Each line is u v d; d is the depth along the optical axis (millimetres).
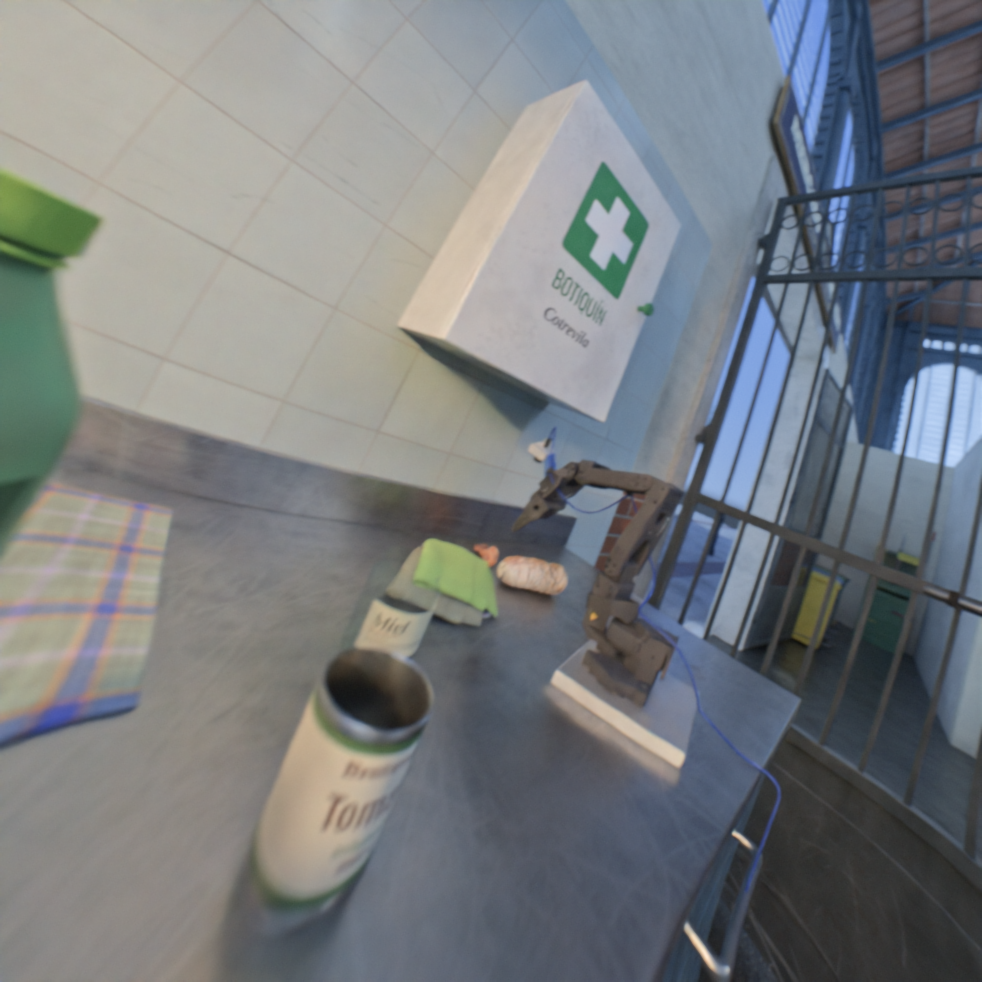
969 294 8959
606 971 158
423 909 155
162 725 178
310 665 280
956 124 5710
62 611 203
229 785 168
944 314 9700
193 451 419
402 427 636
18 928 120
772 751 401
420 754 246
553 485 601
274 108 445
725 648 2960
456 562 555
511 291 567
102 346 354
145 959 120
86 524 278
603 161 672
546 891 182
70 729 159
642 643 433
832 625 5063
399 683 211
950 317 9648
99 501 313
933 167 6505
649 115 1175
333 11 469
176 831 144
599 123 652
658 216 817
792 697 564
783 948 764
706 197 1507
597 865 207
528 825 221
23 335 106
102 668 187
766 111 1885
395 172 573
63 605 207
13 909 122
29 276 108
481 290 530
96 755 155
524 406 829
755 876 337
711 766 345
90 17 303
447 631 419
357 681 205
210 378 437
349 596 399
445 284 568
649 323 1139
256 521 447
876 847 747
